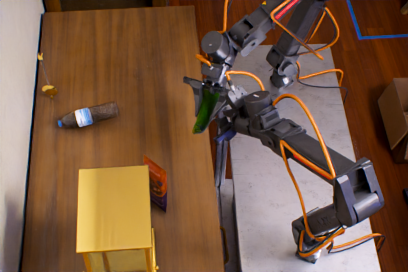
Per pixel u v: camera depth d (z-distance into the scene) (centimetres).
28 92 188.7
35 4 208.5
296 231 152.5
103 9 231.9
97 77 199.0
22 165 174.7
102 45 207.2
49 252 163.5
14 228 161.2
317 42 335.7
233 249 247.5
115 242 131.0
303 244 153.1
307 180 174.7
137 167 142.0
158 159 181.0
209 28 340.8
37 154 181.5
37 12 211.2
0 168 150.9
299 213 168.5
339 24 344.0
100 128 187.2
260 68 199.0
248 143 181.9
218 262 162.4
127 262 158.4
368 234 165.1
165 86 197.2
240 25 167.0
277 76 190.8
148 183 139.6
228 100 153.2
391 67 325.8
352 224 127.0
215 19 345.0
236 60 200.9
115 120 189.1
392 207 276.9
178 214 170.5
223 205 259.1
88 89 196.1
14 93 170.3
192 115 190.6
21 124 176.6
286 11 166.7
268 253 161.6
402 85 292.1
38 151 182.1
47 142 184.0
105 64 202.3
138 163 180.1
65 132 186.2
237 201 170.5
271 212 168.6
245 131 154.2
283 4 162.2
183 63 203.0
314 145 135.9
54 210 170.8
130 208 135.8
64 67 201.3
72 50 205.7
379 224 271.9
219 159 249.4
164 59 203.9
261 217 167.7
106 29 211.6
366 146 296.1
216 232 167.5
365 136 299.5
